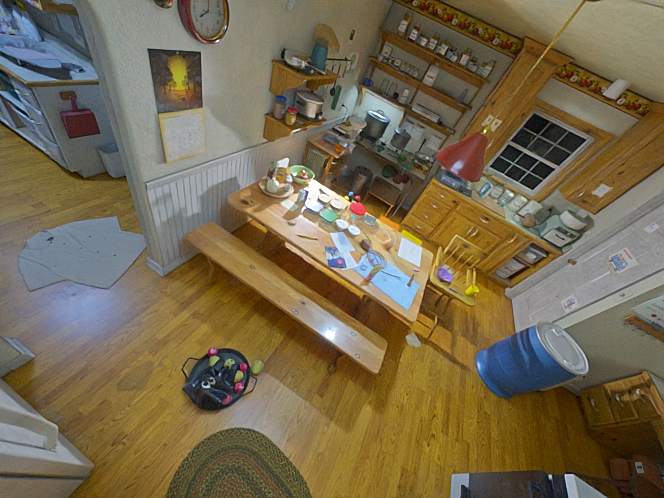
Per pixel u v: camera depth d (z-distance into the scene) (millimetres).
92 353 1608
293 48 1958
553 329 2198
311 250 1852
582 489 1163
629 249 2384
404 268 2069
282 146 2623
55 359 1530
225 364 1747
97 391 1497
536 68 2501
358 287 1780
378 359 1764
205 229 2025
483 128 1339
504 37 2707
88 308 1767
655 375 2259
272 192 2107
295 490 1489
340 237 2062
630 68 1763
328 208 2255
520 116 2973
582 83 2628
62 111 2069
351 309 2513
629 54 1487
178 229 1968
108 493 1260
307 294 1932
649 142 2417
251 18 1504
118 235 2205
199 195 1959
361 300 2545
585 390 2615
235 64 1587
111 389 1524
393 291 1843
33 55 1943
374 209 3947
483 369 2484
